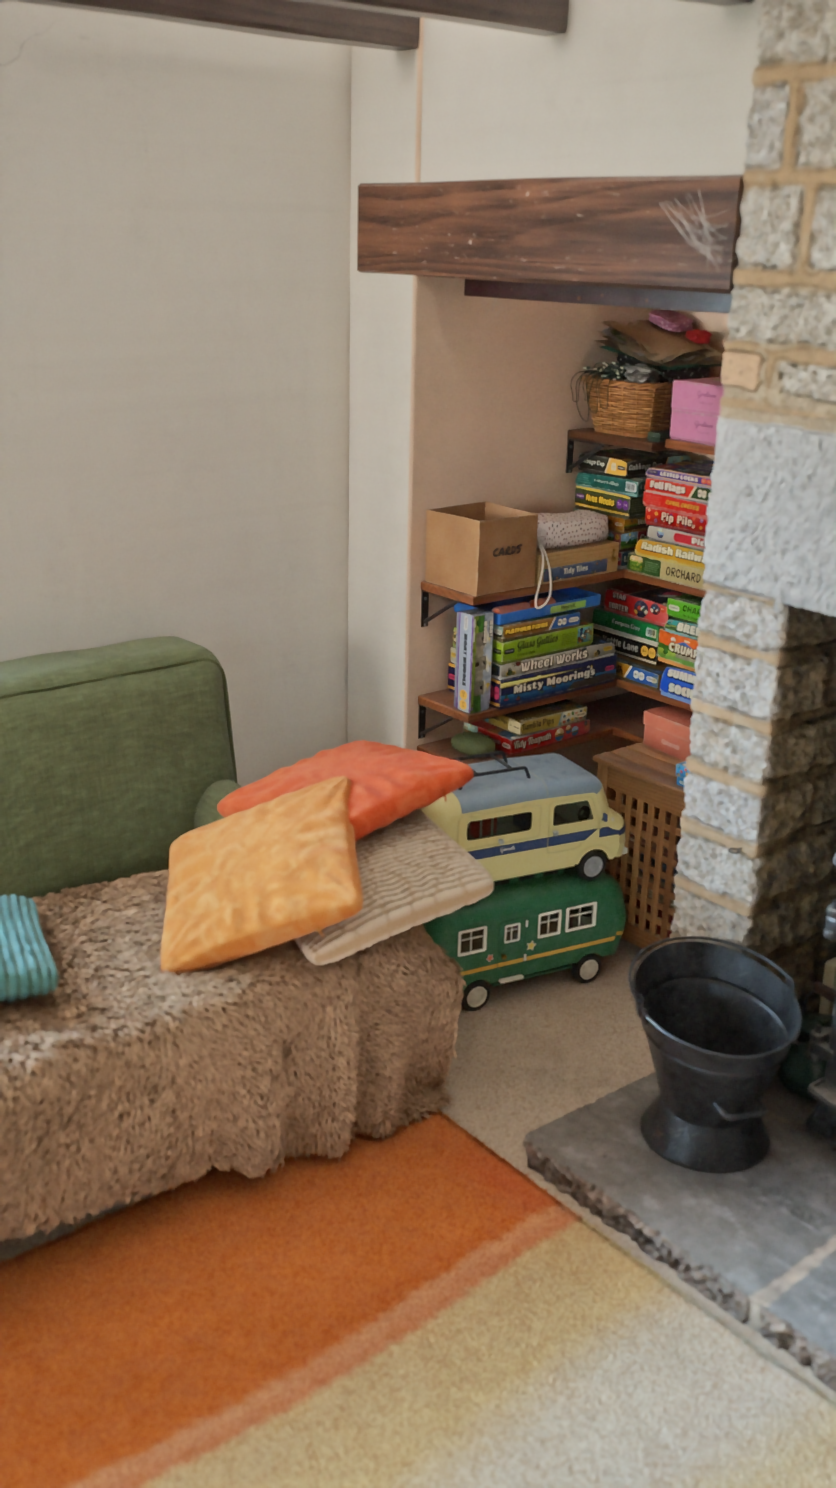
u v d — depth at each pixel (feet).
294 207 10.970
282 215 10.923
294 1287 8.199
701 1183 8.912
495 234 10.015
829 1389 7.601
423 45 10.302
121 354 10.403
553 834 10.973
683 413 11.480
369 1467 7.020
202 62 10.177
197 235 10.522
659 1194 8.798
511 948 11.168
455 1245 8.566
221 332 10.871
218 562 11.431
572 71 9.264
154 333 10.522
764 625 8.901
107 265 10.147
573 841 11.119
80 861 10.173
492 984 11.237
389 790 9.387
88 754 10.125
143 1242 8.534
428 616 11.890
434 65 10.254
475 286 11.051
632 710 13.257
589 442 12.128
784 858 9.520
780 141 8.116
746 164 8.322
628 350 11.880
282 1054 8.804
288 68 10.614
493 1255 8.489
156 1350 7.719
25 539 10.332
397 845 9.436
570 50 9.243
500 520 11.173
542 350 11.864
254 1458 7.058
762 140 8.234
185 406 10.852
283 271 11.065
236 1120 8.768
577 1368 7.661
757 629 8.954
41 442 10.203
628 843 11.908
